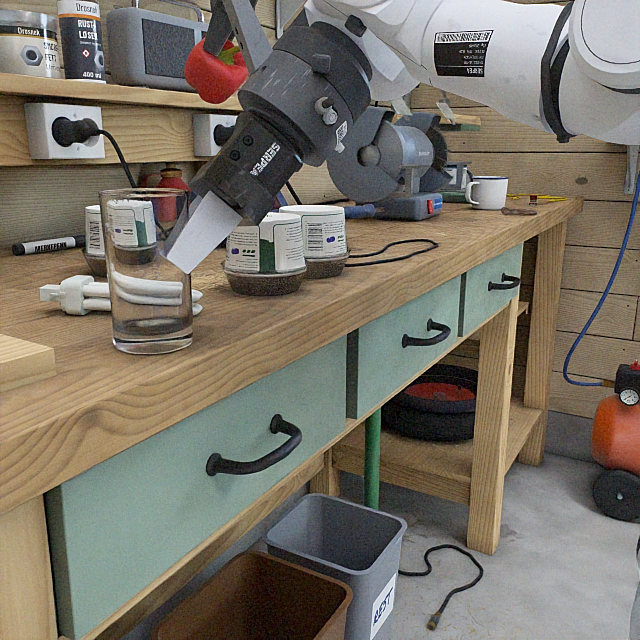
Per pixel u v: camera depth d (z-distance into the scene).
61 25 0.972
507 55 0.411
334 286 0.761
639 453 1.852
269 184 0.496
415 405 1.912
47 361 0.462
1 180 1.012
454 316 1.143
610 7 0.339
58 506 0.446
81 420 0.415
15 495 0.380
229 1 0.507
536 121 0.419
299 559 1.217
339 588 1.124
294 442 0.620
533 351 2.141
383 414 2.017
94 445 0.427
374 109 1.283
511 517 1.925
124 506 0.495
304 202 1.784
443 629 1.486
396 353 0.931
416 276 0.889
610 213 2.048
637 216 2.014
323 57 0.484
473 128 1.849
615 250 2.065
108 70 1.159
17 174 1.033
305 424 0.724
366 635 1.216
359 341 0.817
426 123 1.512
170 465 0.534
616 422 1.886
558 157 2.086
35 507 0.442
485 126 2.176
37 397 0.428
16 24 0.880
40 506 0.445
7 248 1.018
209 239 0.494
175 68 1.135
